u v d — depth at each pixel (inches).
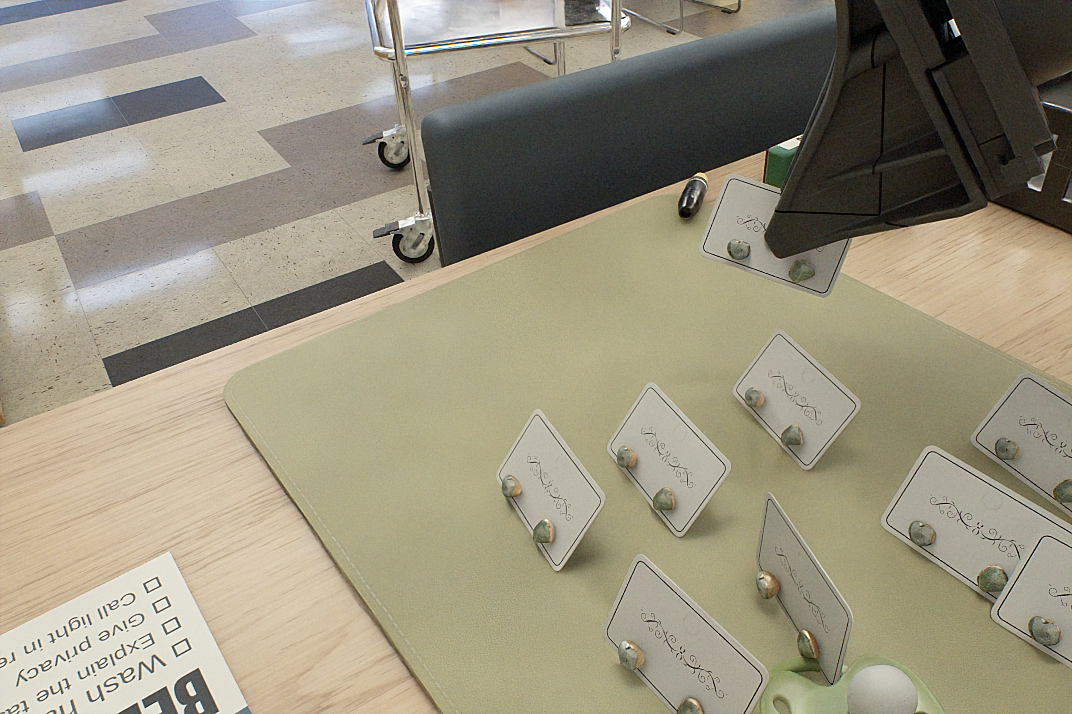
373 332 16.80
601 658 10.91
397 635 11.35
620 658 10.54
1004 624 10.92
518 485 12.77
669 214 19.84
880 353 15.42
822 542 12.16
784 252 13.43
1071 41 9.93
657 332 16.29
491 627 11.36
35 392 63.81
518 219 21.37
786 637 11.00
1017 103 10.10
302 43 125.78
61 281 76.23
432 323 16.93
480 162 20.19
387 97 106.92
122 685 11.09
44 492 14.08
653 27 122.65
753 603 11.43
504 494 12.83
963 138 10.78
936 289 17.21
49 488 14.14
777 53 23.23
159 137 100.88
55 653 11.52
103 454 14.72
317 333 17.19
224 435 14.94
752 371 14.53
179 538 13.13
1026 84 9.95
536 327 16.63
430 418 14.71
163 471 14.31
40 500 13.94
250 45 126.40
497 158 20.37
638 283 17.64
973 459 13.26
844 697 9.50
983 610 11.15
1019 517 11.14
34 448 14.94
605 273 18.01
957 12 9.73
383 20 72.11
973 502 11.53
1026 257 17.94
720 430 14.08
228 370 16.40
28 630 11.84
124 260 78.55
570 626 11.31
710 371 15.29
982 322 16.27
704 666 9.92
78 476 14.33
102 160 96.55
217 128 102.06
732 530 12.42
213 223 83.25
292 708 10.80
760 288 17.26
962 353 15.29
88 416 15.55
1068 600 10.52
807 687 9.61
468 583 11.94
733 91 23.03
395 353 16.22
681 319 16.57
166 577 12.43
